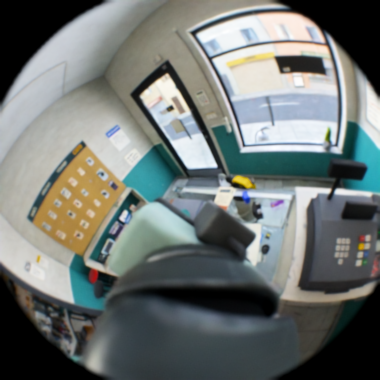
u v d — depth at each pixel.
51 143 0.875
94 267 1.251
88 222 1.438
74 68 0.487
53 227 0.950
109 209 1.739
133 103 1.648
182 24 0.428
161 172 2.617
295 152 1.186
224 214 0.059
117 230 1.761
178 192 1.028
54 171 0.971
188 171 2.680
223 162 1.995
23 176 0.534
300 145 1.130
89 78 0.962
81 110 1.138
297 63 0.402
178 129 1.866
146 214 0.052
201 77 1.007
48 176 0.911
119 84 1.344
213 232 0.059
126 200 2.011
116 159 1.806
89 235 1.433
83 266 1.265
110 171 1.725
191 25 0.432
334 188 0.227
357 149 0.414
